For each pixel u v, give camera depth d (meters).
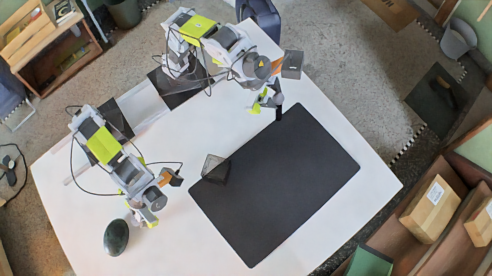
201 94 1.172
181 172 1.059
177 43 0.814
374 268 1.408
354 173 1.056
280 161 1.072
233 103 1.158
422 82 2.015
